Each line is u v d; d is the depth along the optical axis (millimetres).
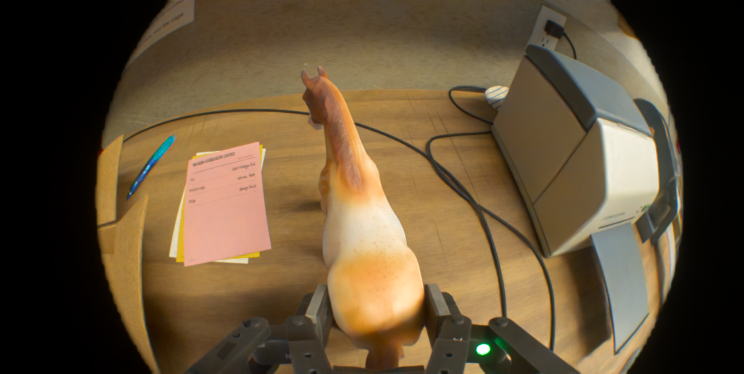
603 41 383
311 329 103
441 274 273
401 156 352
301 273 253
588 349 230
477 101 452
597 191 210
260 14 288
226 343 82
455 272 276
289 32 328
